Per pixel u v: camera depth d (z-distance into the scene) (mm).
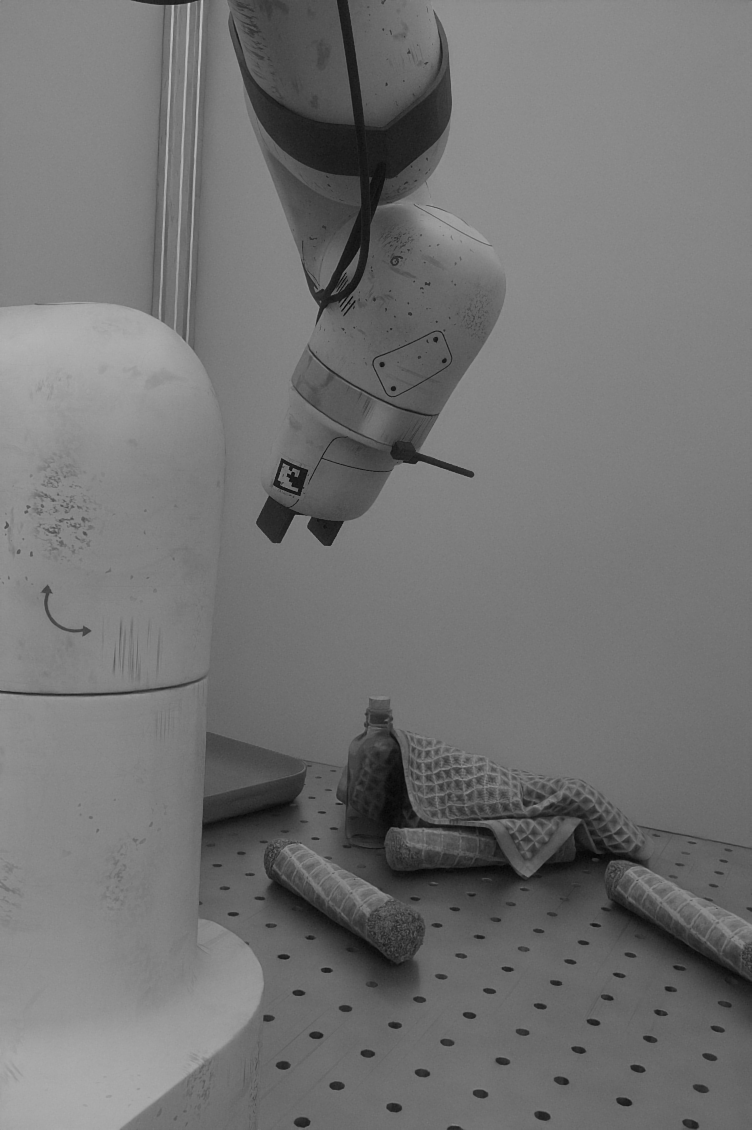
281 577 855
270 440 857
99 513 242
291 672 852
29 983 248
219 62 875
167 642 259
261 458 862
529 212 739
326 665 835
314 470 470
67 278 787
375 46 356
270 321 854
